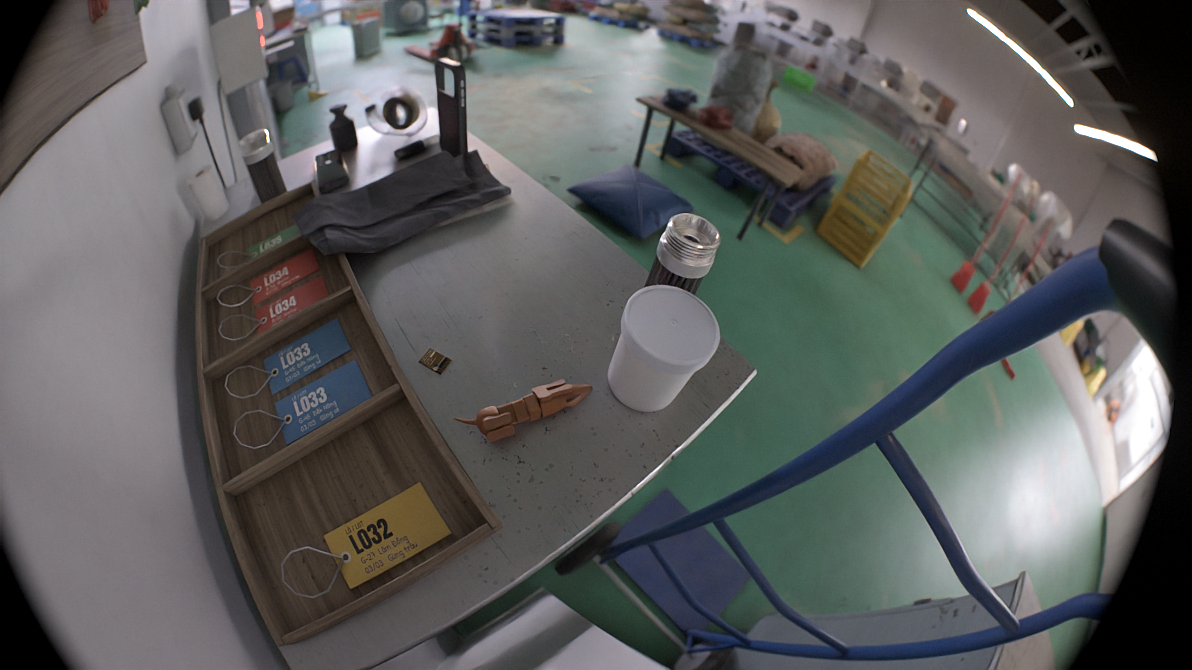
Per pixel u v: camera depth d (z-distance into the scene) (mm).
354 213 416
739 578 879
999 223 2358
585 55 4161
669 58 4838
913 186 3602
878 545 921
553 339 348
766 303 1603
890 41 6810
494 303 366
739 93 1928
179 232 347
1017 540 767
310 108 2641
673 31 6419
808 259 1882
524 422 295
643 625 796
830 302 1682
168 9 224
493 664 266
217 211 406
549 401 288
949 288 2093
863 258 1884
